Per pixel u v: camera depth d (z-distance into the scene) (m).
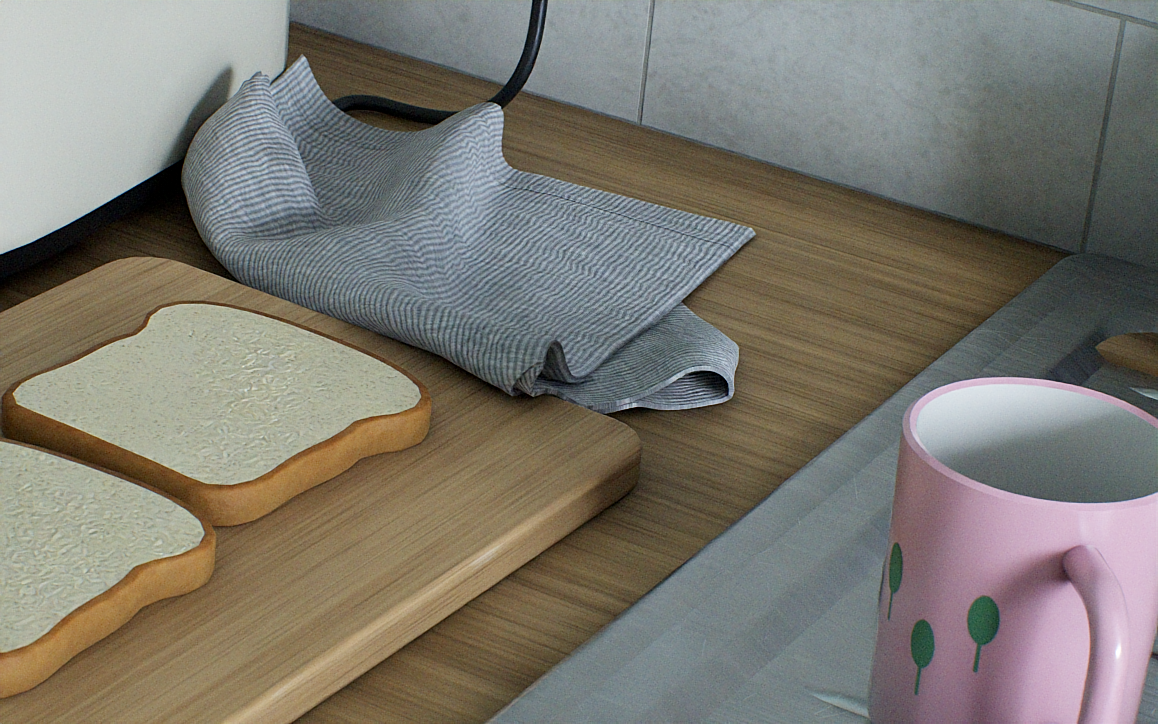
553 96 1.421
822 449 1.145
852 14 1.337
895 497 0.955
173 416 1.057
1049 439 0.989
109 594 0.952
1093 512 0.914
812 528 1.086
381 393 1.086
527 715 0.962
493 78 1.433
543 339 1.114
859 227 1.327
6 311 1.145
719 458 1.131
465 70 1.439
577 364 1.169
